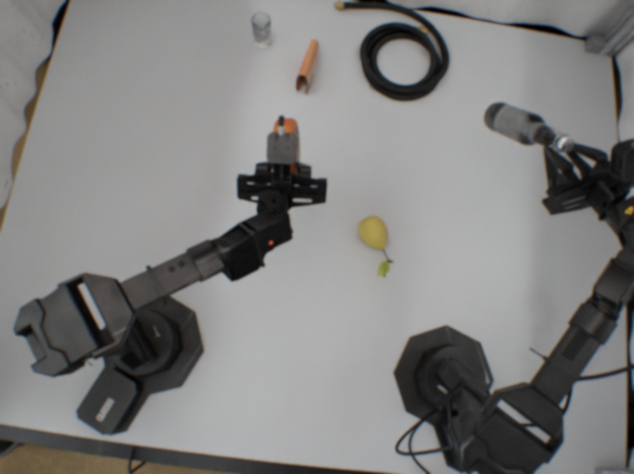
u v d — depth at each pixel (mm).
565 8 1186
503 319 1058
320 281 1050
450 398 806
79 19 1162
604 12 1160
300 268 1053
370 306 1045
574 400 1026
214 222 1064
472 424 609
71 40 1146
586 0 1142
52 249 1024
